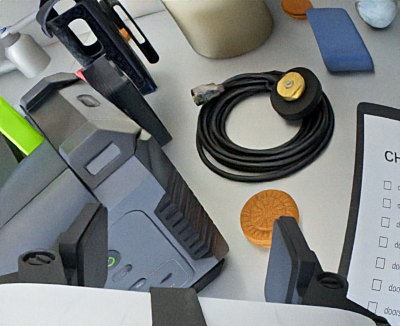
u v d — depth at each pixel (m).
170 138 0.409
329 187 0.289
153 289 0.096
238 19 0.379
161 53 0.498
